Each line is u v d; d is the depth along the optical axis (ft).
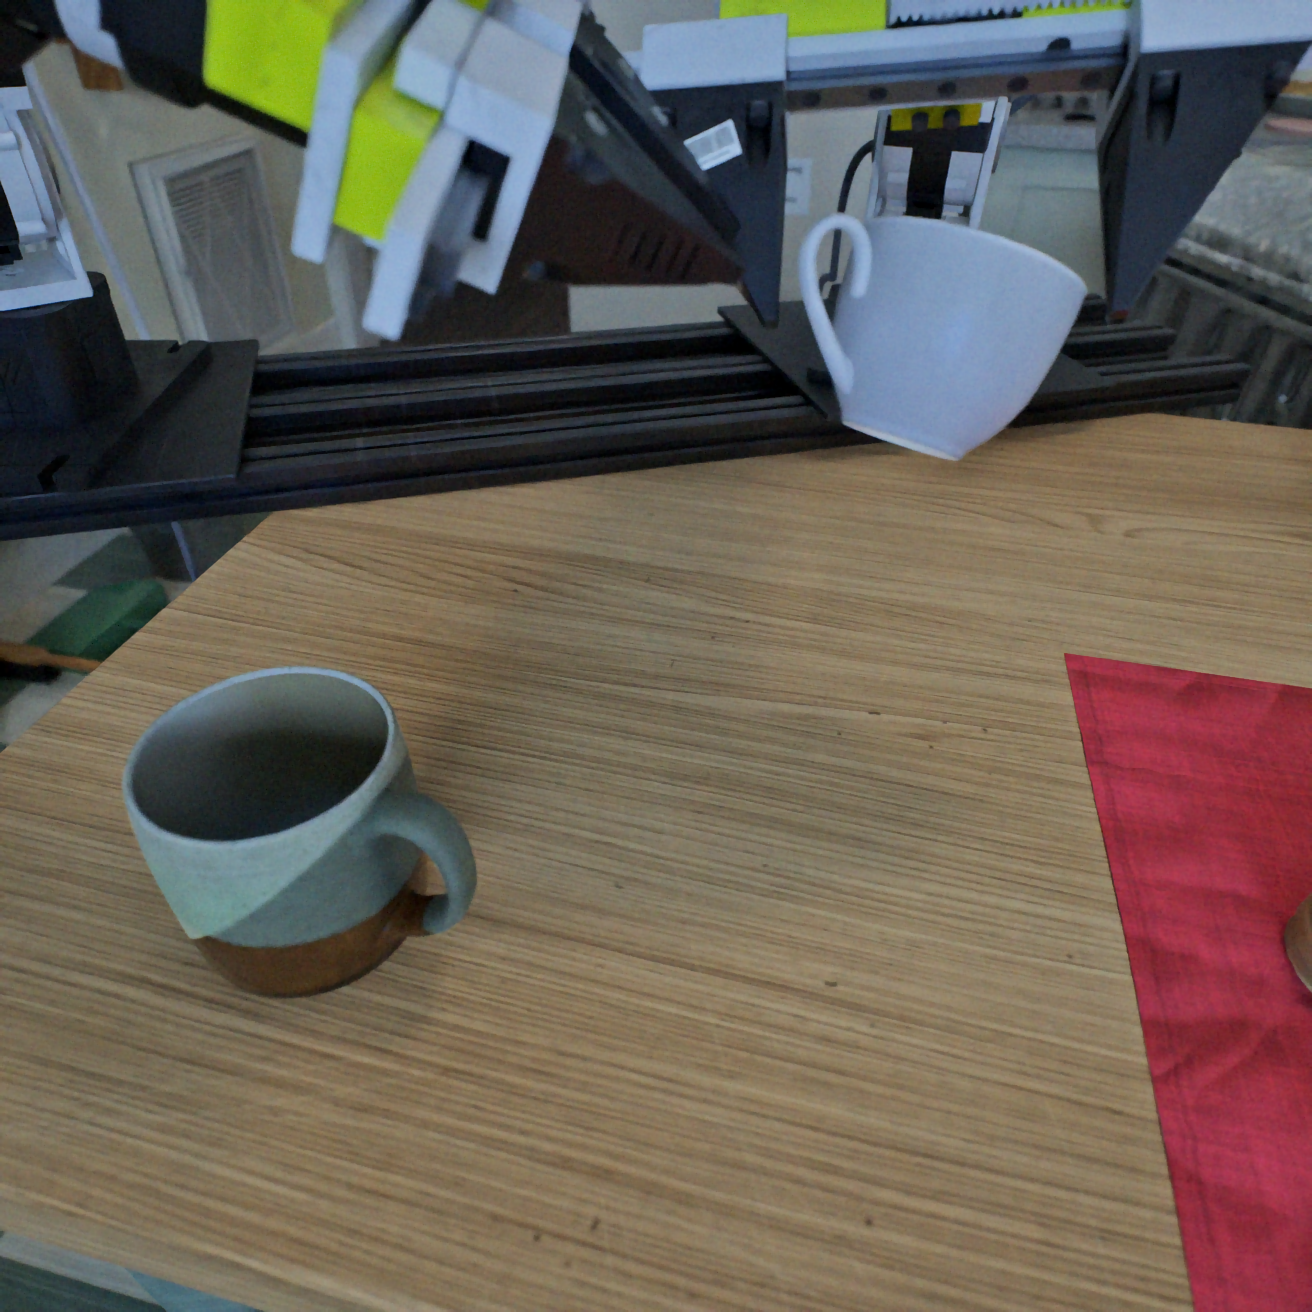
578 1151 0.874
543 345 2.304
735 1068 0.941
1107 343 2.443
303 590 1.604
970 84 0.867
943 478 1.991
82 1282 3.267
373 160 0.570
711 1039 0.965
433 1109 0.902
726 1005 0.997
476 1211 0.831
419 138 0.560
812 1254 0.809
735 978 1.023
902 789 1.257
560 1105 0.908
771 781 1.263
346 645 1.483
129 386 1.901
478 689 1.404
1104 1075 0.943
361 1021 0.973
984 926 1.084
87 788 1.227
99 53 0.668
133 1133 0.878
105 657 6.024
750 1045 0.961
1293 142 5.525
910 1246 0.816
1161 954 1.055
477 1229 0.819
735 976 1.025
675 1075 0.934
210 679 1.409
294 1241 0.809
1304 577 1.705
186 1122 0.887
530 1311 0.772
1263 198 3.712
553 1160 0.867
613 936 1.062
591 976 1.021
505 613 1.562
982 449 2.110
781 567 1.695
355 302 9.827
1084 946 1.065
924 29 0.853
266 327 8.484
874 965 1.039
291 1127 0.886
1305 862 1.166
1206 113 0.784
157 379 1.949
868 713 1.379
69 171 6.027
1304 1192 0.855
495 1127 0.890
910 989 1.016
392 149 0.565
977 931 1.078
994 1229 0.828
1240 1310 0.780
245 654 1.460
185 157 7.146
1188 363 2.302
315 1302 0.812
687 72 0.854
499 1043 0.957
